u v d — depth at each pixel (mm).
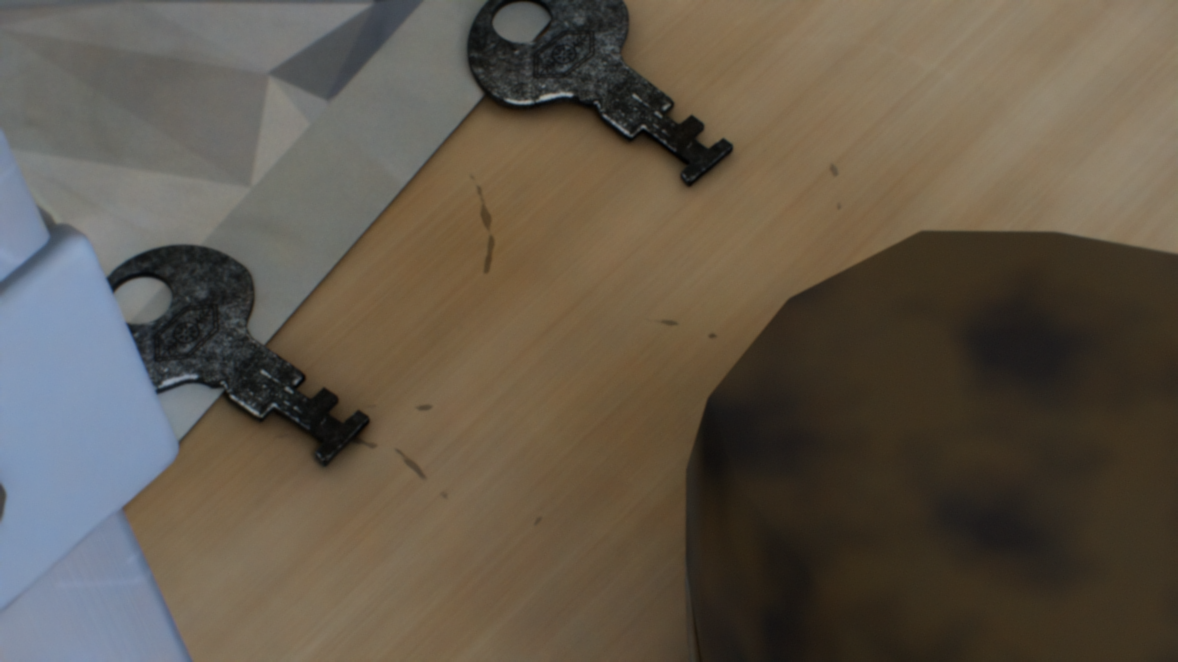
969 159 458
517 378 440
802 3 476
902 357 369
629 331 443
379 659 416
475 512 428
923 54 469
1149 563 340
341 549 425
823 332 374
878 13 474
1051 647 336
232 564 425
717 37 473
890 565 348
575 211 456
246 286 447
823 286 380
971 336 369
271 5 478
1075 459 353
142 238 455
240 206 457
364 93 468
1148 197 453
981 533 348
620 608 419
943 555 347
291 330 446
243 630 419
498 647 416
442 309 447
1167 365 360
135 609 262
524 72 467
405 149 462
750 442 365
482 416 436
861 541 351
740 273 448
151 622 264
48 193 460
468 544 425
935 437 359
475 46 469
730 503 363
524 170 460
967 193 455
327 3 478
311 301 448
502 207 456
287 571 424
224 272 449
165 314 445
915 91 466
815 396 367
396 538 426
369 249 453
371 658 416
